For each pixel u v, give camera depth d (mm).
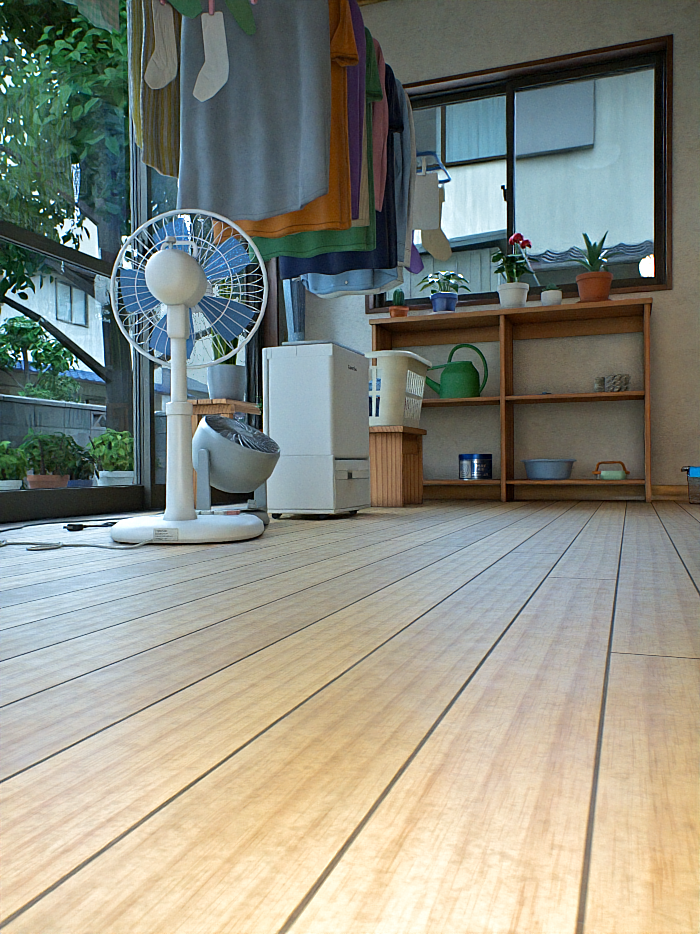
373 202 2401
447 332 3646
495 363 3588
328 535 1750
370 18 3784
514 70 3567
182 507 1630
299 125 2081
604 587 976
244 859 307
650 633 710
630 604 857
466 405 3594
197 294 1639
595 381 3287
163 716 484
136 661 622
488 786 374
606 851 312
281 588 987
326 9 2051
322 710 491
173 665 608
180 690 539
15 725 472
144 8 2298
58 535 1827
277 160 2102
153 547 1522
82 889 288
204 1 2159
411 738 440
